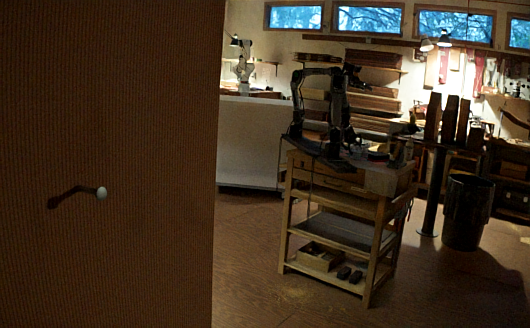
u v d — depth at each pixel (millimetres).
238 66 5742
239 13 6788
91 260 279
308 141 2713
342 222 2765
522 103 4303
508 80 4374
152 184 318
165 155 324
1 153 210
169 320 360
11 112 211
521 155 4389
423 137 3486
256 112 3985
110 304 299
